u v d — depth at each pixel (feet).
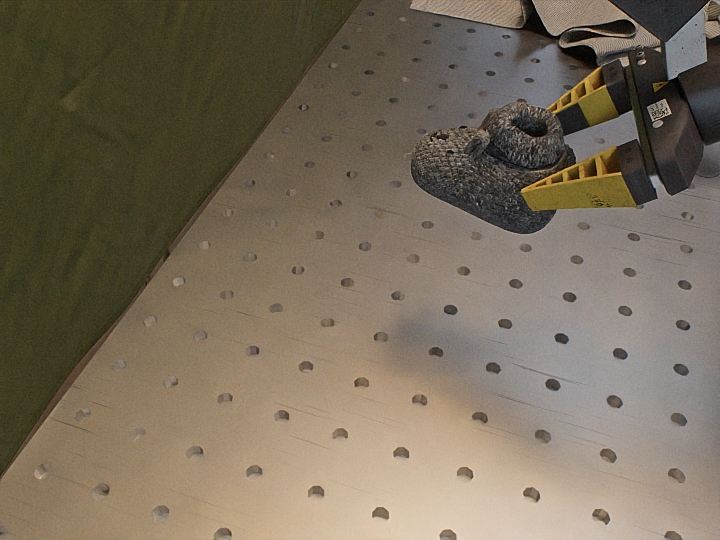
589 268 2.214
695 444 1.789
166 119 2.073
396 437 1.800
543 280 2.178
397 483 1.713
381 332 2.038
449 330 2.041
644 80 1.459
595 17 3.145
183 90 2.122
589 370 1.945
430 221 2.363
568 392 1.895
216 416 1.841
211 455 1.763
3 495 1.688
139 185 2.018
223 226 2.342
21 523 1.641
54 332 1.819
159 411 1.850
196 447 1.788
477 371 1.942
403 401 1.874
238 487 1.705
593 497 1.690
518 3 3.430
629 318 2.074
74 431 1.809
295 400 1.875
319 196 2.449
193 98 2.188
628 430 1.816
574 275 2.193
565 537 1.623
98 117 1.759
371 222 2.358
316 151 2.626
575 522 1.647
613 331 2.040
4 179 1.517
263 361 1.963
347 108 2.821
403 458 1.803
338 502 1.679
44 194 1.641
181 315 2.076
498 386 1.908
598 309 2.098
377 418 1.838
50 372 1.842
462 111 2.809
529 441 1.793
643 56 1.512
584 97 1.577
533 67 3.041
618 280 2.179
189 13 2.044
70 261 1.797
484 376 1.930
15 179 1.546
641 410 1.857
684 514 1.661
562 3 3.337
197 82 2.185
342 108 2.821
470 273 2.198
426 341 2.013
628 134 2.706
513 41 3.195
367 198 2.442
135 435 1.836
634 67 1.513
